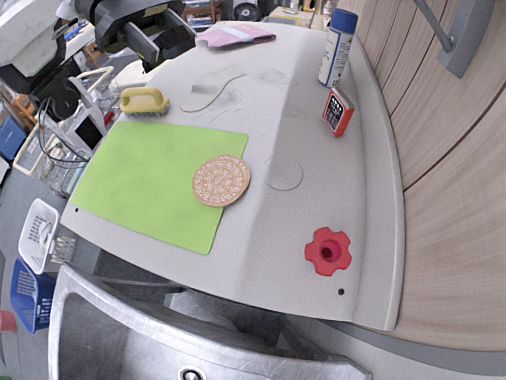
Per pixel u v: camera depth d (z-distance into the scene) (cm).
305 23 97.9
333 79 47.1
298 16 106.3
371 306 22.9
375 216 30.2
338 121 37.9
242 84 50.9
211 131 43.0
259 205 35.8
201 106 46.9
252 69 54.5
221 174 36.6
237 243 33.1
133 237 33.7
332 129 41.3
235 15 170.5
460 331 7.9
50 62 26.3
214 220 34.6
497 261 6.7
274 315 85.7
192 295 90.2
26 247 93.5
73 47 175.6
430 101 19.0
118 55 259.9
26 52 16.4
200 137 42.4
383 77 35.4
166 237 33.4
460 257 11.8
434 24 8.6
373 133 36.1
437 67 15.7
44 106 35.5
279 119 44.5
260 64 55.9
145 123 45.5
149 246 33.0
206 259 32.1
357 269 30.5
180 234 33.6
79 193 37.7
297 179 37.8
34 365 61.4
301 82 51.3
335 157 39.9
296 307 28.5
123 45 16.2
